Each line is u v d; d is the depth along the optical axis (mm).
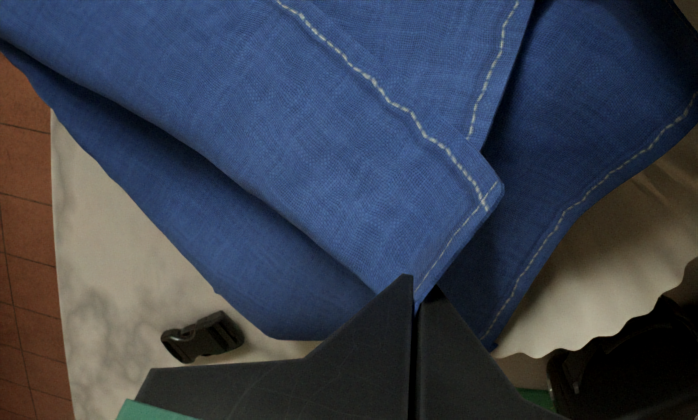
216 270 222
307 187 148
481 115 136
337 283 194
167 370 82
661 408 226
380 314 110
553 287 221
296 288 207
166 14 164
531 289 223
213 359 295
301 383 85
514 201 167
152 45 164
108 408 324
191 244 223
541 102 145
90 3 168
